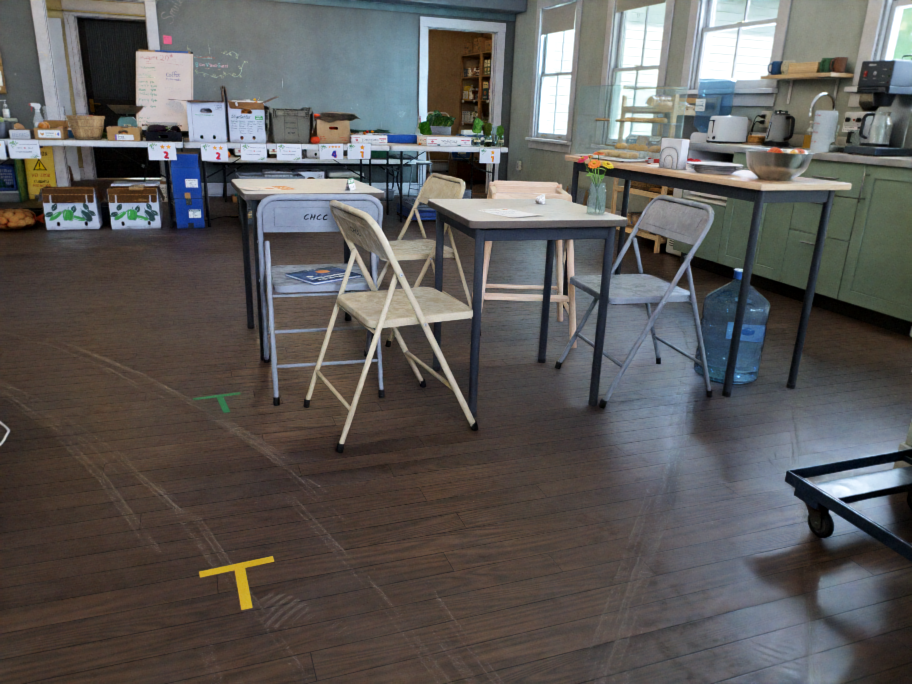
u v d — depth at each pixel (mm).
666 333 3708
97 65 9452
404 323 2294
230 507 1974
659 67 6355
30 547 1769
